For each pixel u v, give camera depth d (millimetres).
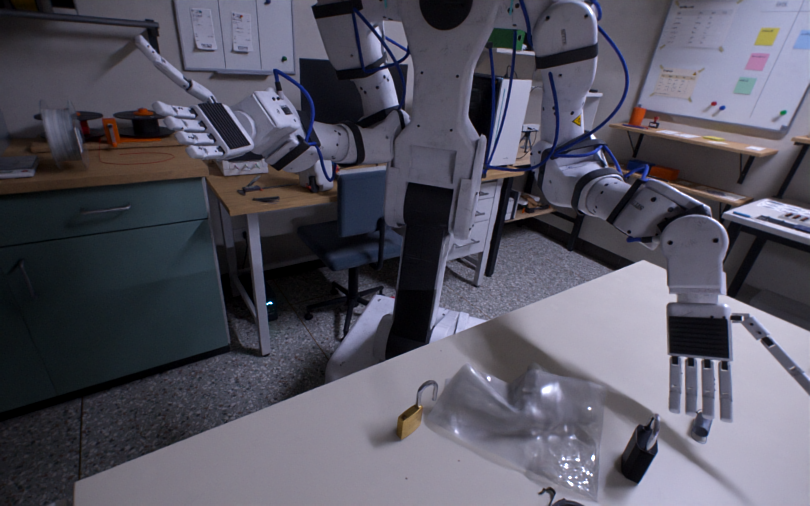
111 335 1426
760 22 1940
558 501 487
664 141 2400
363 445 543
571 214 3019
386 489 491
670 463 553
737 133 2108
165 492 469
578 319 847
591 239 2924
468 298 2330
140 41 499
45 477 1243
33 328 1284
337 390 625
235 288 2127
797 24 1839
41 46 1434
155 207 1327
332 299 2045
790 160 1960
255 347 1832
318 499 474
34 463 1280
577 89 775
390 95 945
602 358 740
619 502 498
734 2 2003
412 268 1044
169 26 1605
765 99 1981
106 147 1435
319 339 1913
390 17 807
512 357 724
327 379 1201
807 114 1880
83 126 1443
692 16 2155
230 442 532
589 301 914
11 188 1093
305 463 514
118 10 1503
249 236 1496
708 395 584
